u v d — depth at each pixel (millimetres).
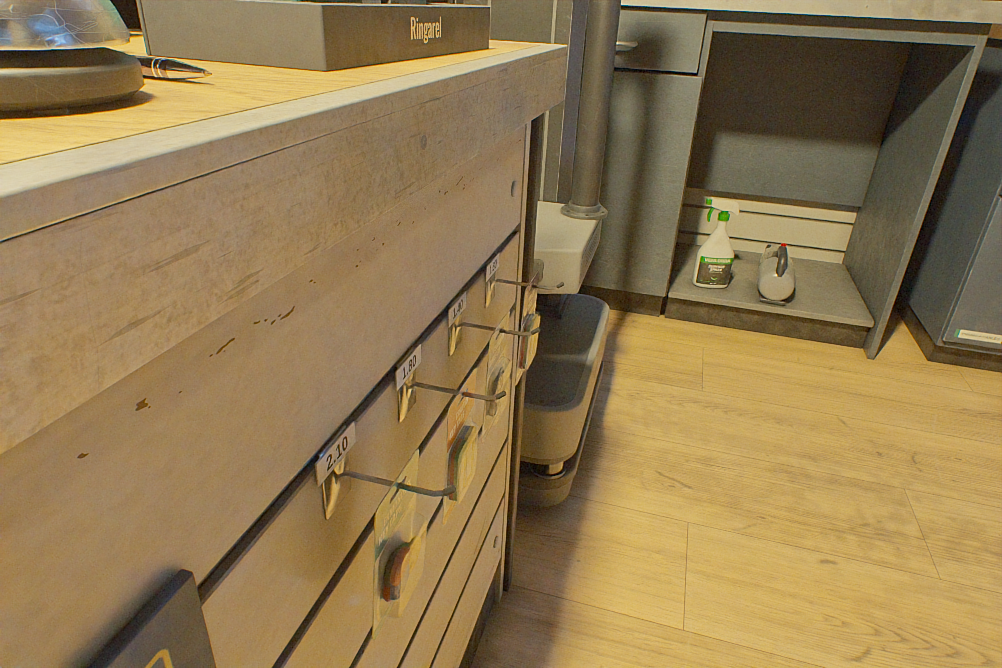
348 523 417
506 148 636
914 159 1706
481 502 790
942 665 964
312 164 245
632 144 1720
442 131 368
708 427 1484
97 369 165
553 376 1171
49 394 153
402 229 423
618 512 1224
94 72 215
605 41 1070
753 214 2269
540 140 731
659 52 1607
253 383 291
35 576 198
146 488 237
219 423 272
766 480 1326
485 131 446
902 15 1425
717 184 2211
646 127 1692
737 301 1879
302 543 361
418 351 481
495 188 621
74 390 159
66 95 209
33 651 202
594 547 1143
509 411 863
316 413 352
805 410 1565
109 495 221
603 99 1113
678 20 1566
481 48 548
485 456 770
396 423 470
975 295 1653
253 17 356
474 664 933
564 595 1048
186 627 261
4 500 184
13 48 197
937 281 1813
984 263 1616
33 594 198
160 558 251
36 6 200
